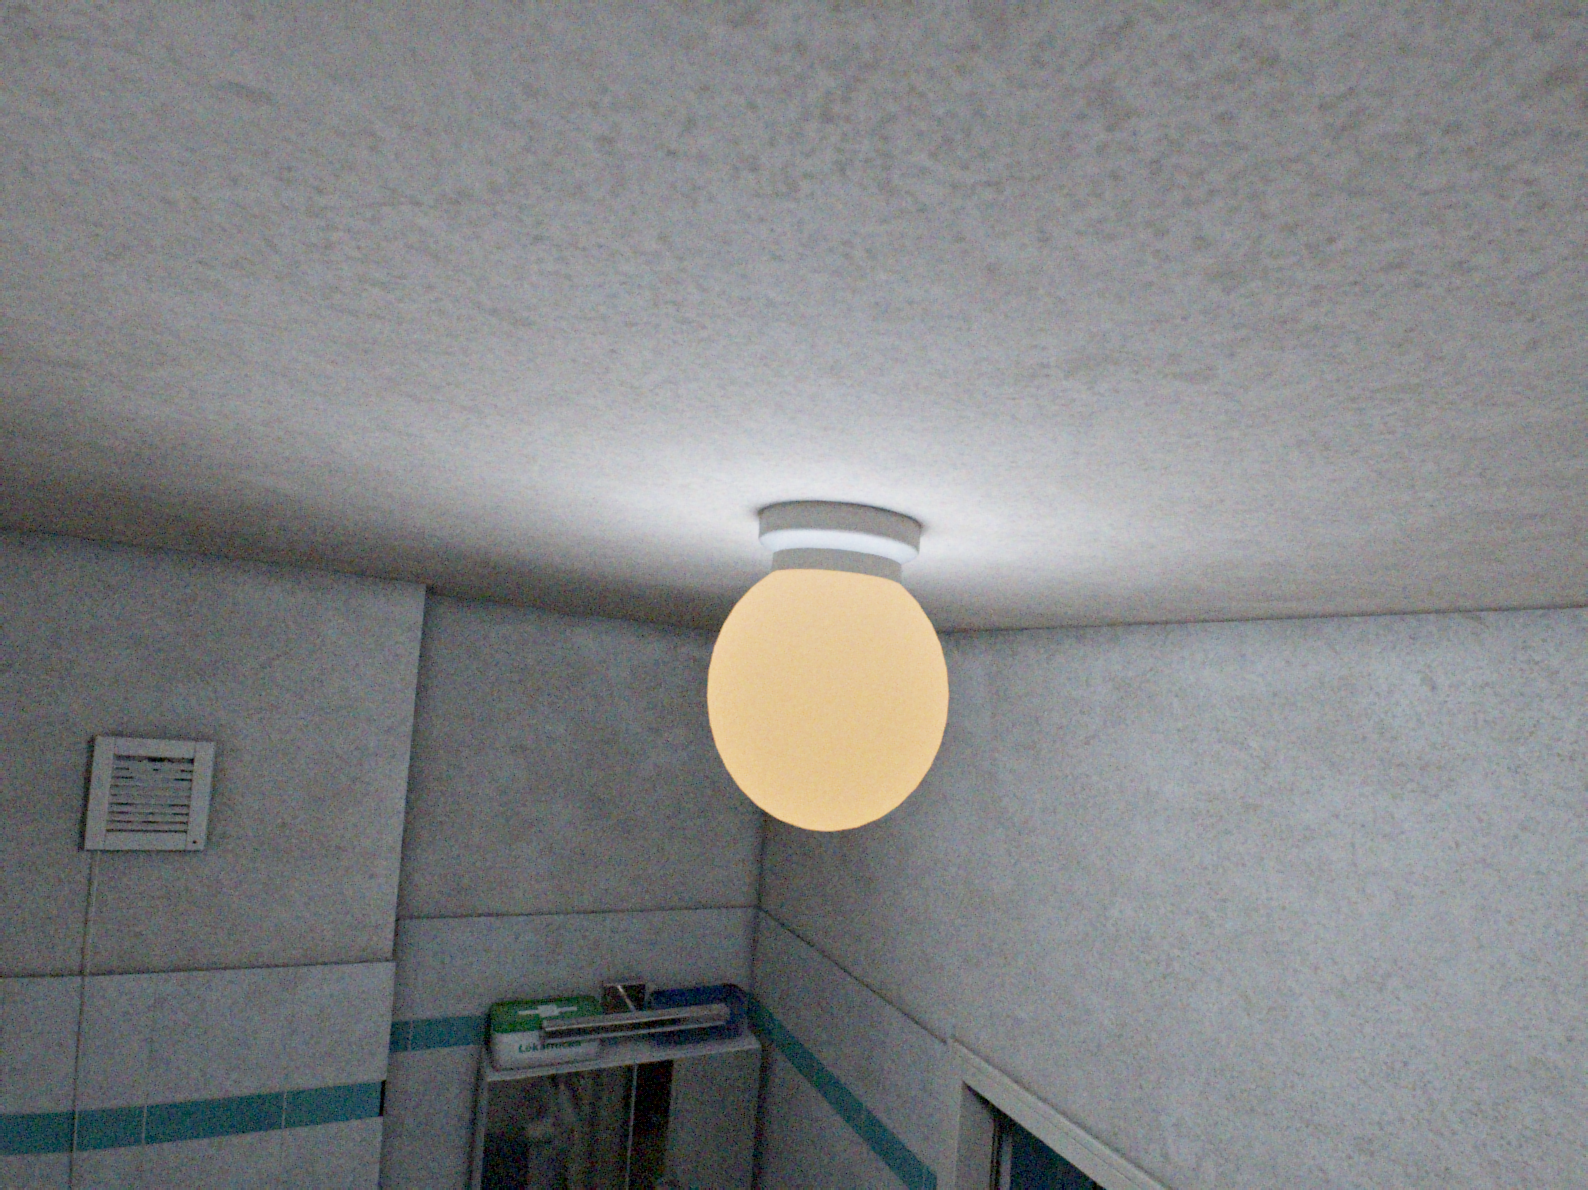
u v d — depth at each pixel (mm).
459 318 296
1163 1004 931
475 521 731
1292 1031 792
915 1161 1313
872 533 531
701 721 1933
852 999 1541
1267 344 255
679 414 383
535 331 302
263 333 326
